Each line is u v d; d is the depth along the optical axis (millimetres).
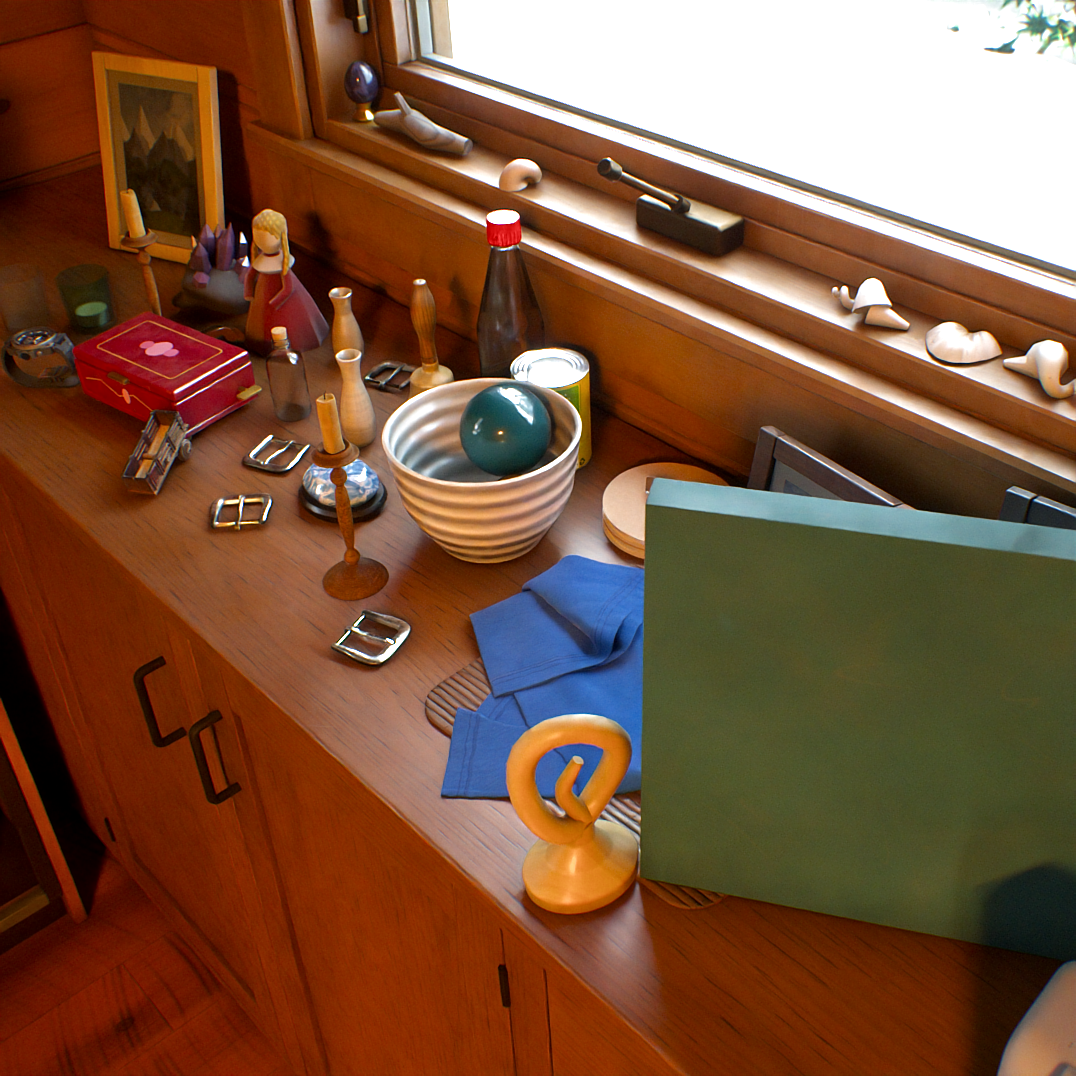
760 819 848
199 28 1717
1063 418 998
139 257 1496
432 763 1016
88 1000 1930
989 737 756
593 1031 925
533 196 1374
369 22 1551
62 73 1966
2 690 2149
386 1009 1317
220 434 1408
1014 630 707
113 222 1771
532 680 1068
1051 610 693
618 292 1262
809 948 870
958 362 1062
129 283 1709
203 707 1308
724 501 721
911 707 758
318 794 1181
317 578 1204
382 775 1009
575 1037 955
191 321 1617
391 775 1009
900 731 772
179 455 1357
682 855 890
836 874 860
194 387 1372
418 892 1096
